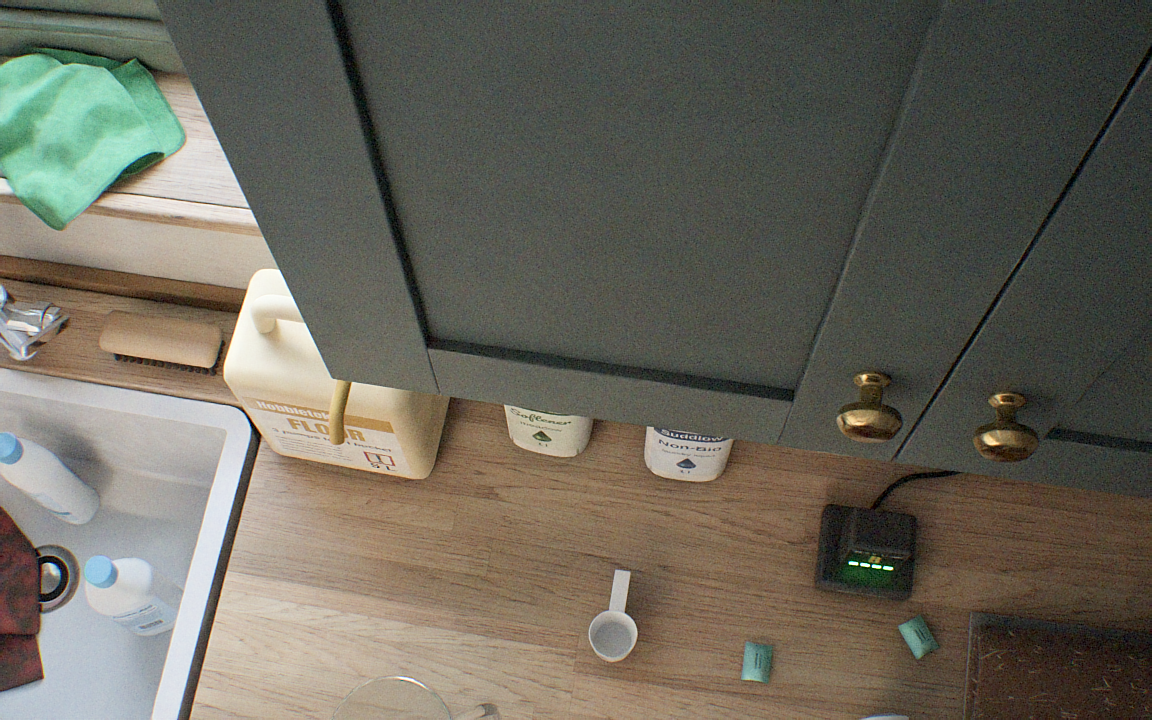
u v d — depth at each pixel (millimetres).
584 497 1351
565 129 499
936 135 447
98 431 1483
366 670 1277
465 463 1368
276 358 1174
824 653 1280
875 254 532
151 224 1310
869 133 467
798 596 1305
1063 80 405
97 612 1532
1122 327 552
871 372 638
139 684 1496
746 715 1255
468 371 728
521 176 537
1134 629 1283
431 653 1284
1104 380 621
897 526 1231
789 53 432
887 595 1281
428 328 701
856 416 625
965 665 1272
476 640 1289
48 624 1525
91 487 1587
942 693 1261
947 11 386
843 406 633
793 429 728
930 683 1265
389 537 1335
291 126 513
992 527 1332
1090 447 682
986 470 739
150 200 1246
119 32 1256
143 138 1259
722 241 560
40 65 1284
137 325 1378
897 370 633
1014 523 1333
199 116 1287
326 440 1275
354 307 671
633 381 702
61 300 1442
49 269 1437
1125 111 414
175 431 1428
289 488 1358
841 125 465
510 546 1330
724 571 1317
